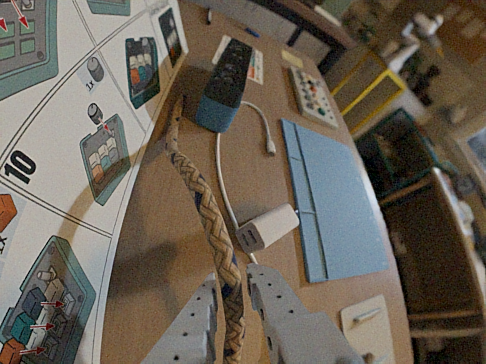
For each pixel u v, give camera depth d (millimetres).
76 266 82
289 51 570
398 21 1867
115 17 106
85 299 83
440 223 1294
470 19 1042
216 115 208
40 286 58
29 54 52
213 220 90
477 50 1037
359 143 1855
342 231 251
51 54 64
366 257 248
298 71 448
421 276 1292
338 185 300
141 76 154
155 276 134
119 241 134
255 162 243
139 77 151
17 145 53
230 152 233
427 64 1539
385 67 1111
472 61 1095
